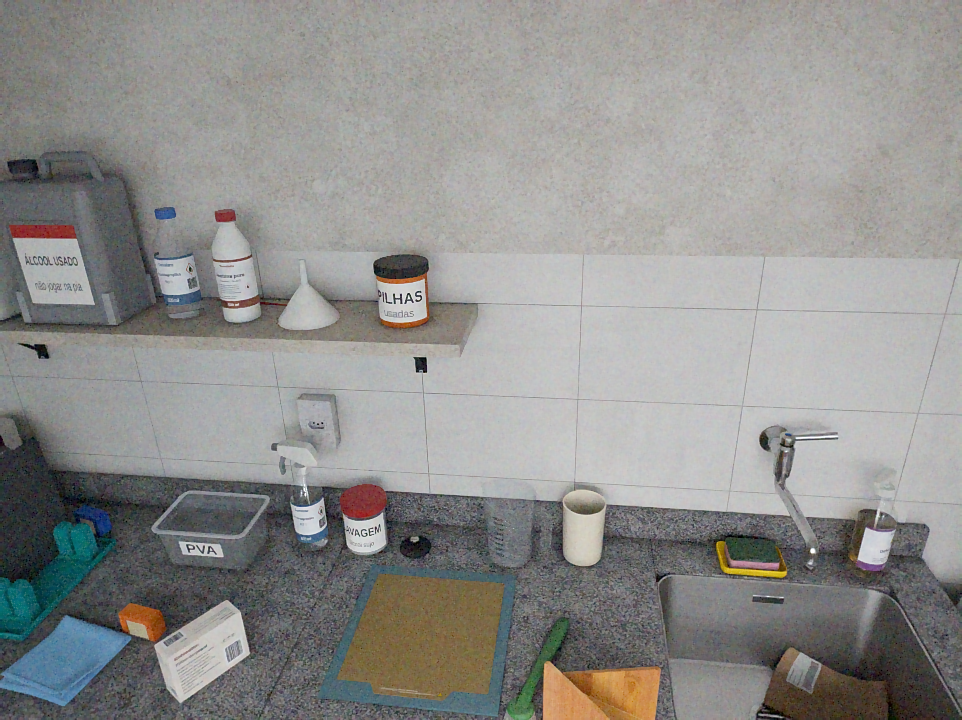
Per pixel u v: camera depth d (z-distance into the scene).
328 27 1.144
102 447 1.586
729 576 1.344
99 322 1.240
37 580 1.372
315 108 1.201
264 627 1.250
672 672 1.400
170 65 1.205
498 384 1.375
